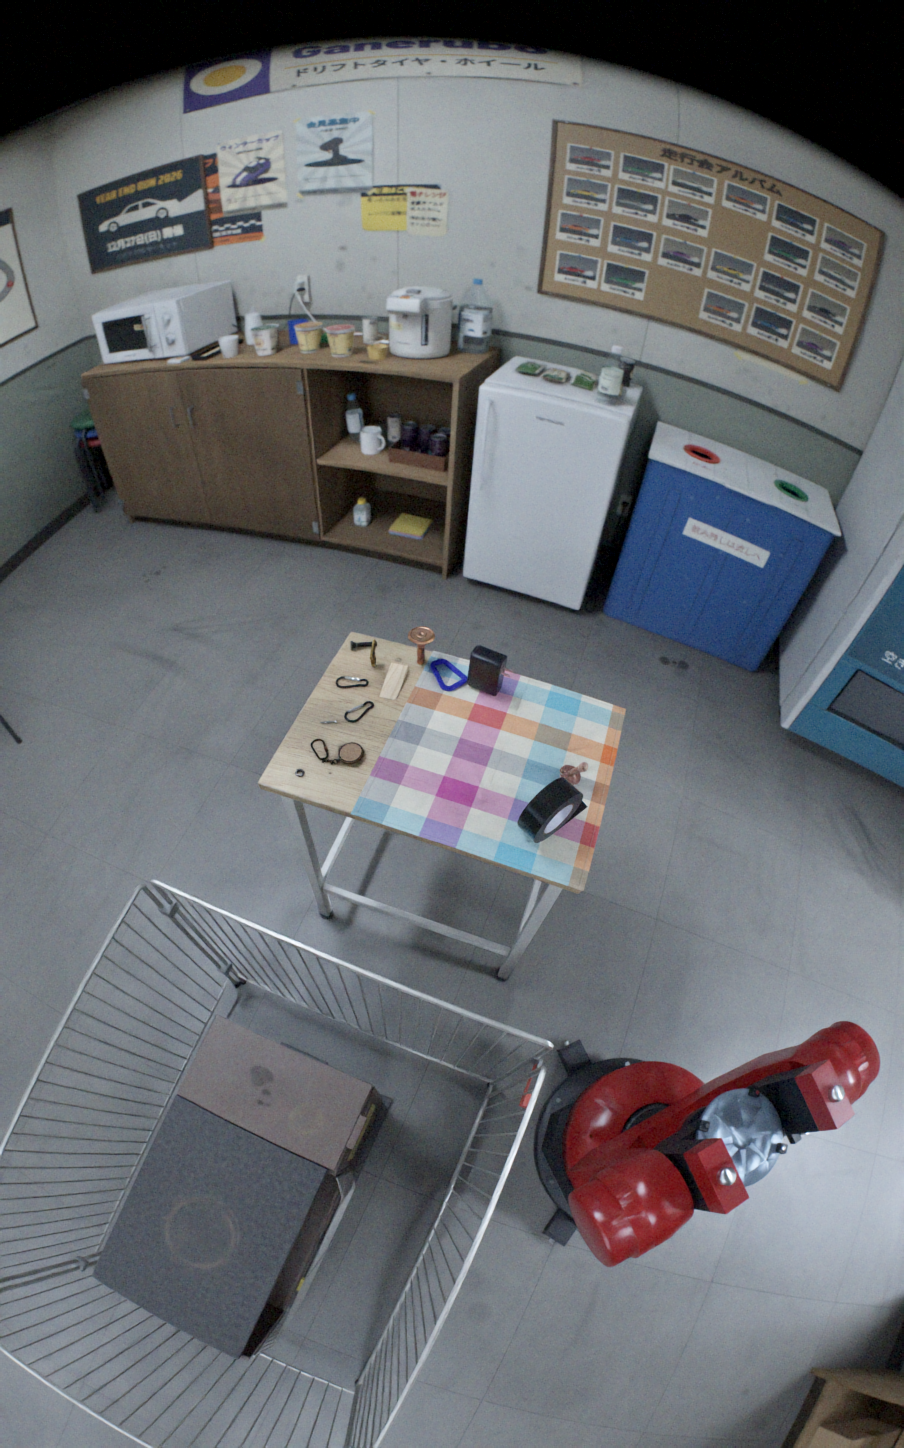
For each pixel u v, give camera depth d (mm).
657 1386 1041
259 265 1498
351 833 1701
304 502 2069
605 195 927
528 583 2058
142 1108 1361
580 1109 1138
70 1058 1408
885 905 1602
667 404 1583
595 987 1507
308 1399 1052
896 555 1105
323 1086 967
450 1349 1117
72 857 1666
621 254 1125
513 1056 1432
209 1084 963
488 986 1511
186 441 1932
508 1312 1156
